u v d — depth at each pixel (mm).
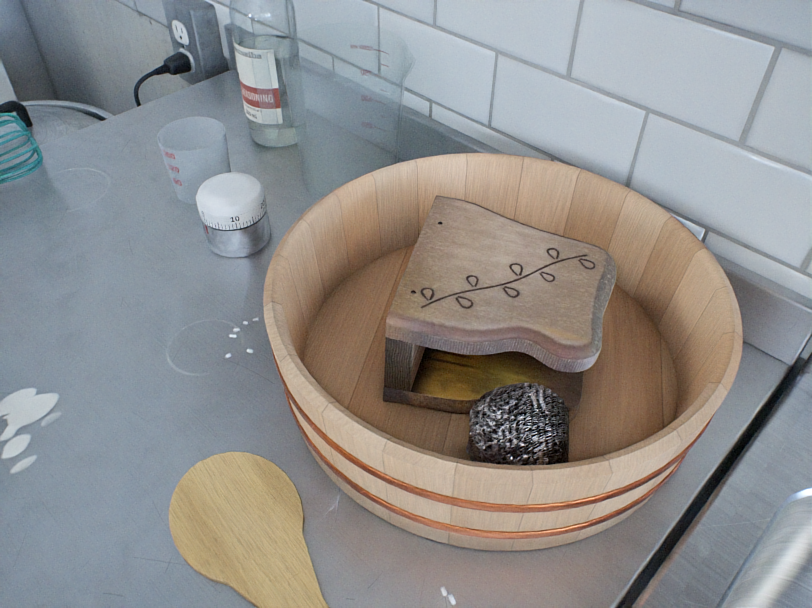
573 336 447
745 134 503
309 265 548
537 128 632
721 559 440
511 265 492
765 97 478
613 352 547
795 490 476
